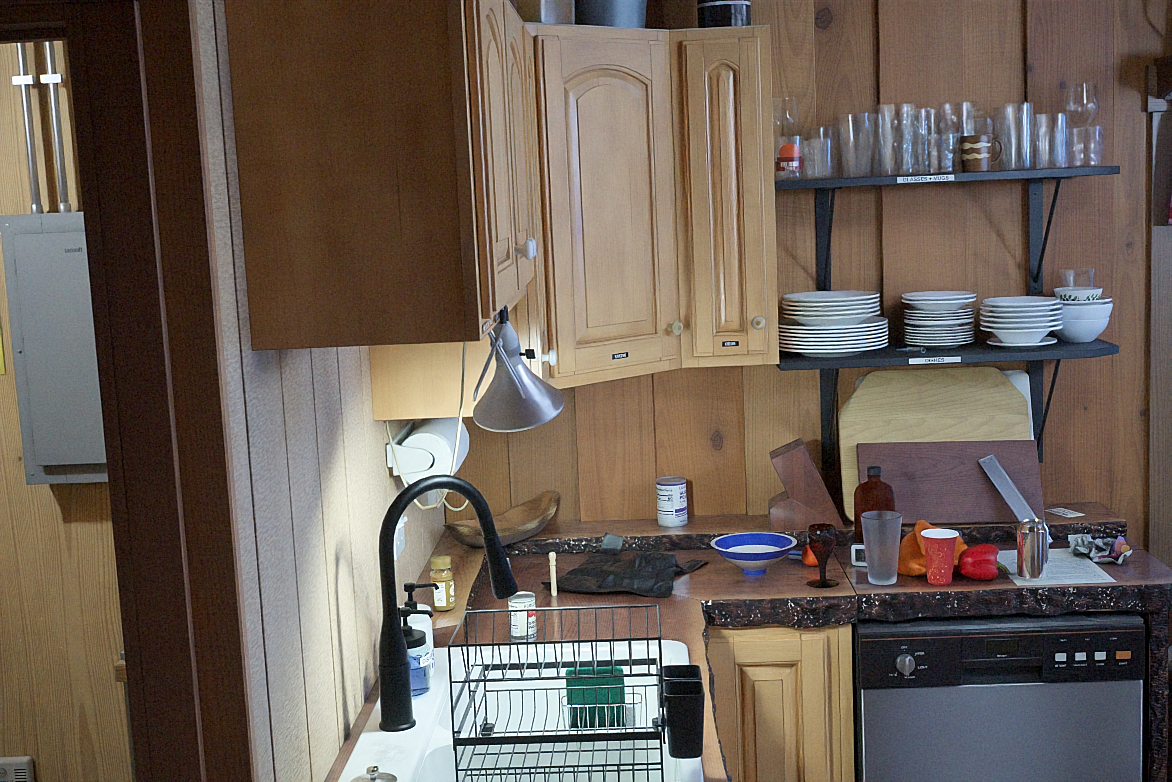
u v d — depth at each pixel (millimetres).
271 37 1908
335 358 2512
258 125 1924
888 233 3664
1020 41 3606
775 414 3737
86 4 1727
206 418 1812
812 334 3479
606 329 3226
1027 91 3605
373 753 2354
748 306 3375
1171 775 3487
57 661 3888
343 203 1935
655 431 3771
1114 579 3182
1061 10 3575
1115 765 3167
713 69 3313
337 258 1946
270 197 1937
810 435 3742
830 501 3564
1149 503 3739
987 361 3427
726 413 3758
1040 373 3697
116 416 1796
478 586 3300
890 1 3585
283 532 2099
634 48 3216
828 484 3777
